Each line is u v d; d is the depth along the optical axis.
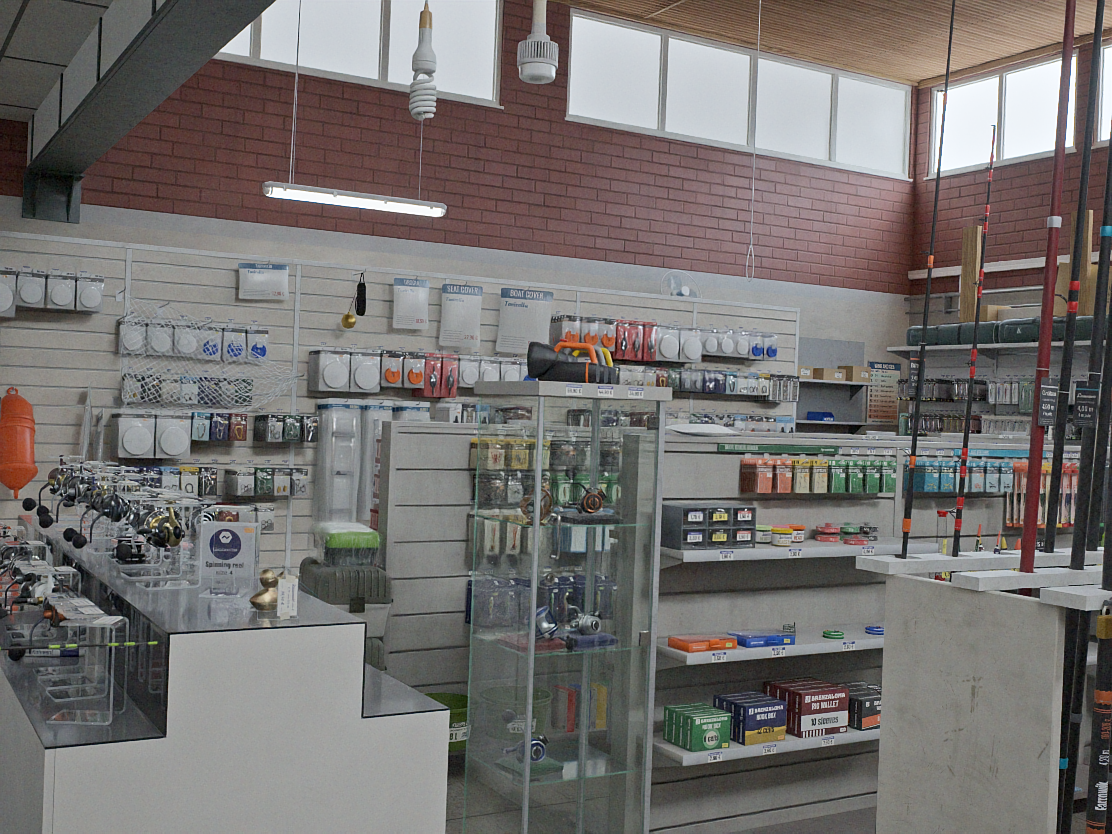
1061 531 4.659
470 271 9.691
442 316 7.466
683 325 8.269
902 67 11.623
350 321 7.041
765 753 3.576
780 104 11.322
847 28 10.530
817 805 4.002
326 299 7.192
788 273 11.322
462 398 7.649
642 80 10.551
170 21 4.662
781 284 11.283
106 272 6.572
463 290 7.489
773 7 10.052
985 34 10.522
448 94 9.589
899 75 11.906
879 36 10.718
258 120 8.817
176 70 5.366
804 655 3.960
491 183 9.767
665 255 10.626
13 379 6.352
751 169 11.079
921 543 3.960
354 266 7.268
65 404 6.482
